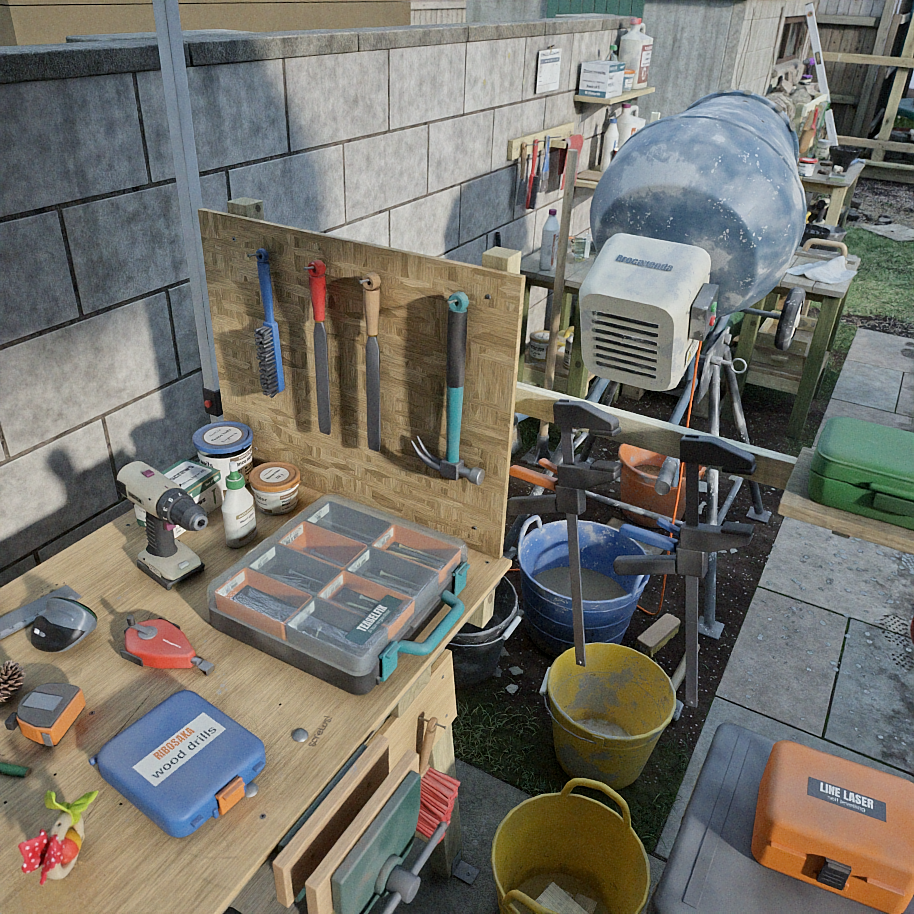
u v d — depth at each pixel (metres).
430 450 1.414
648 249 2.099
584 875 1.819
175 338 1.888
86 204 1.586
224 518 1.416
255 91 1.886
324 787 1.039
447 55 2.537
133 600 1.318
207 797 0.968
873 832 1.166
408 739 1.324
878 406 3.986
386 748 1.102
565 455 1.309
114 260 1.679
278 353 1.481
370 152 2.336
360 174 2.324
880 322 5.001
